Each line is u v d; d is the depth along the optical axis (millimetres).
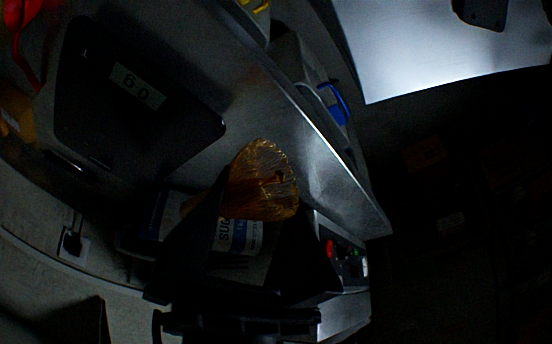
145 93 159
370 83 190
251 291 84
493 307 829
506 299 762
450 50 139
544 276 412
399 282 1626
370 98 205
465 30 116
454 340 921
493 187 1112
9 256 155
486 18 88
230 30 144
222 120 193
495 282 946
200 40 146
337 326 293
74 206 374
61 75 123
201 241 87
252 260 388
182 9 121
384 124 1329
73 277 308
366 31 145
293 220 156
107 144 217
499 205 1137
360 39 152
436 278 1406
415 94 1091
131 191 382
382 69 174
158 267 67
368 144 1509
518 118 1019
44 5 64
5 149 203
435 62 155
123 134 203
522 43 88
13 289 125
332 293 109
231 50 156
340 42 239
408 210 1688
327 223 395
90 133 199
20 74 114
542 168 741
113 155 237
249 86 187
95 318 302
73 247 325
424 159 1349
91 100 158
